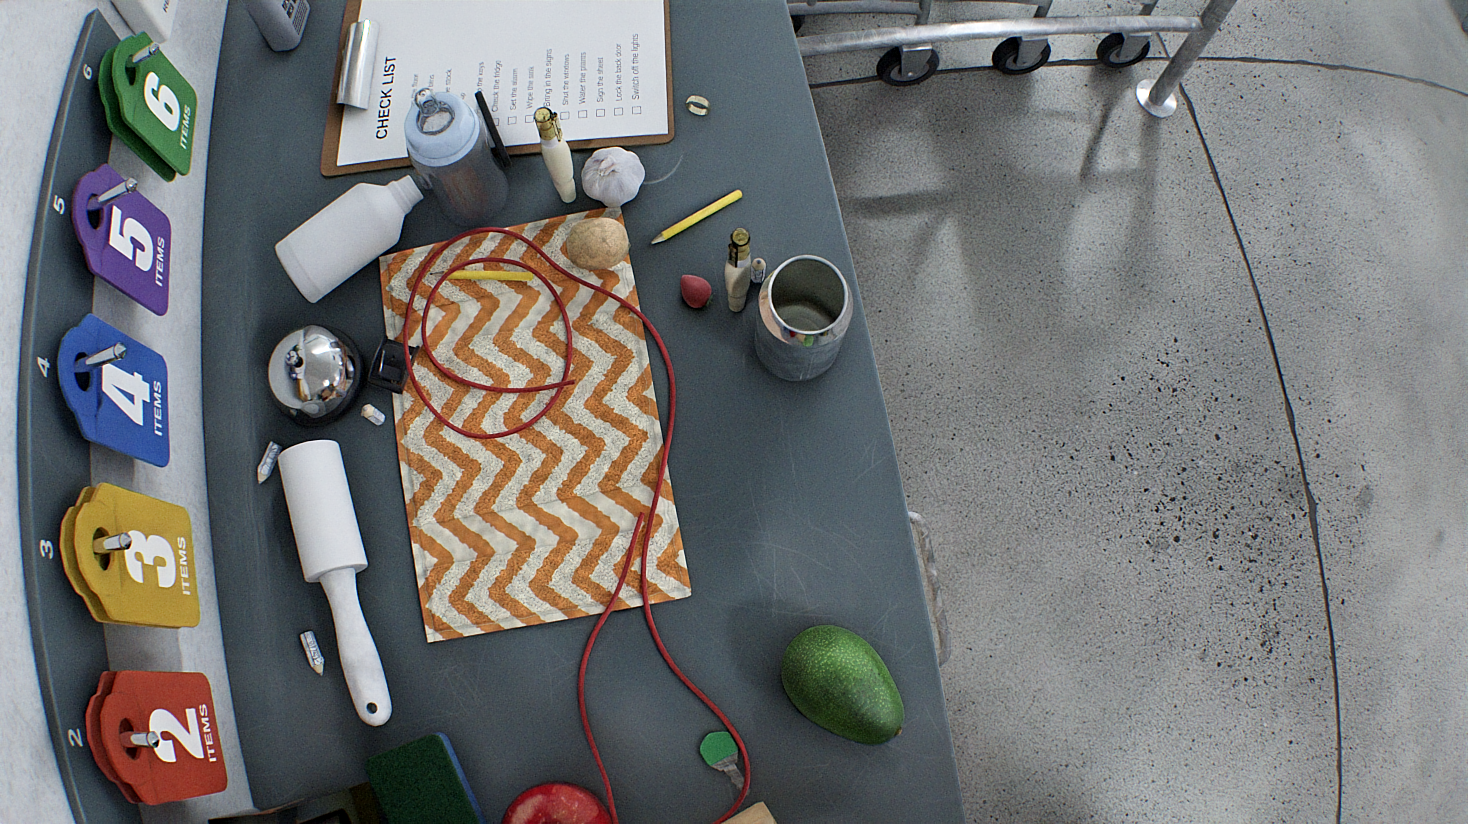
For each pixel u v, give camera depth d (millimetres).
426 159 692
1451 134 1901
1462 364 1751
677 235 804
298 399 732
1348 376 1740
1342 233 1811
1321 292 1779
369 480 759
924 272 1775
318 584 741
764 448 766
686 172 816
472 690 725
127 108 566
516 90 829
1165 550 1666
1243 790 1565
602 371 775
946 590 1653
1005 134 1840
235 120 833
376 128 823
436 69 835
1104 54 1814
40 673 434
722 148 821
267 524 751
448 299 787
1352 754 1570
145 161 628
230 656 727
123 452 564
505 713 721
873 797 709
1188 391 1730
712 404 774
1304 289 1779
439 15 849
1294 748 1579
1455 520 1672
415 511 750
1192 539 1670
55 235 512
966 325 1754
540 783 671
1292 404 1726
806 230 805
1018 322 1756
